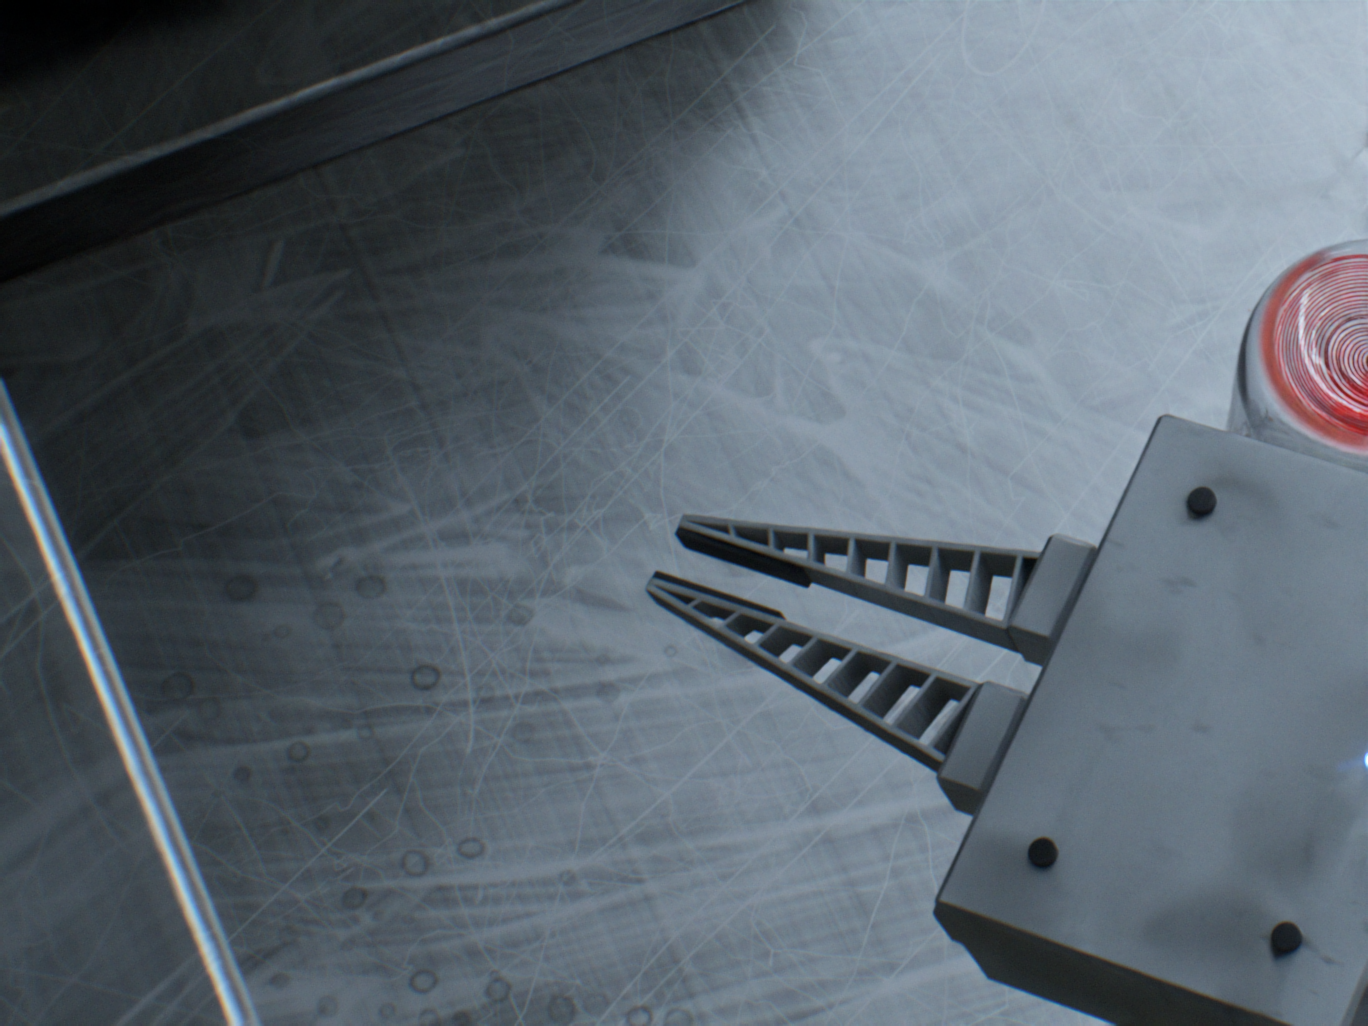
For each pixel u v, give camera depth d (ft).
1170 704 2.511
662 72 3.706
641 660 3.411
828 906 3.315
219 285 3.557
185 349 3.523
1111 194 3.680
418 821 3.323
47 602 1.595
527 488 3.483
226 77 3.665
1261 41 3.778
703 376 3.552
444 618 3.415
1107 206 3.673
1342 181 3.708
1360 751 2.470
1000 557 2.657
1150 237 3.661
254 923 3.267
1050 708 2.525
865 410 3.548
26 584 1.598
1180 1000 2.422
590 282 3.589
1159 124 3.722
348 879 3.293
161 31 3.683
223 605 3.405
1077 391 3.575
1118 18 3.777
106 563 3.415
